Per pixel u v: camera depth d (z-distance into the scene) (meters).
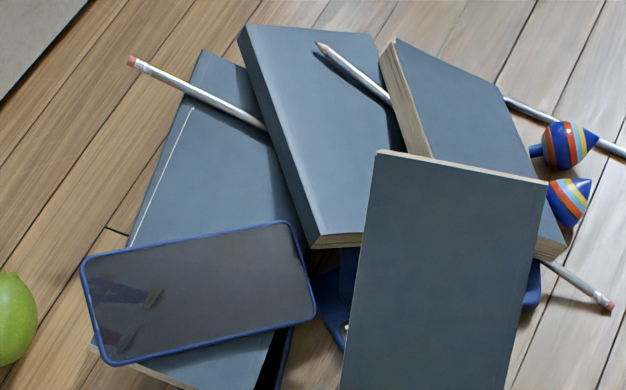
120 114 0.761
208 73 0.652
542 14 0.810
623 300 0.694
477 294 0.598
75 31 0.799
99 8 0.810
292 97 0.645
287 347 0.666
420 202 0.583
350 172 0.644
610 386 0.665
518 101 0.769
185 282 0.596
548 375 0.668
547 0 0.818
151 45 0.792
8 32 0.724
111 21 0.804
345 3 0.813
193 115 0.620
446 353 0.614
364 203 0.639
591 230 0.718
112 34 0.797
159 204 0.604
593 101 0.771
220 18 0.805
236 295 0.609
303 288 0.630
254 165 0.637
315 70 0.668
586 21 0.808
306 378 0.665
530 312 0.689
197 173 0.618
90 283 0.569
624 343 0.679
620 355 0.675
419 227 0.589
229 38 0.795
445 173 0.575
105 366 0.668
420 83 0.677
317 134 0.643
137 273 0.583
